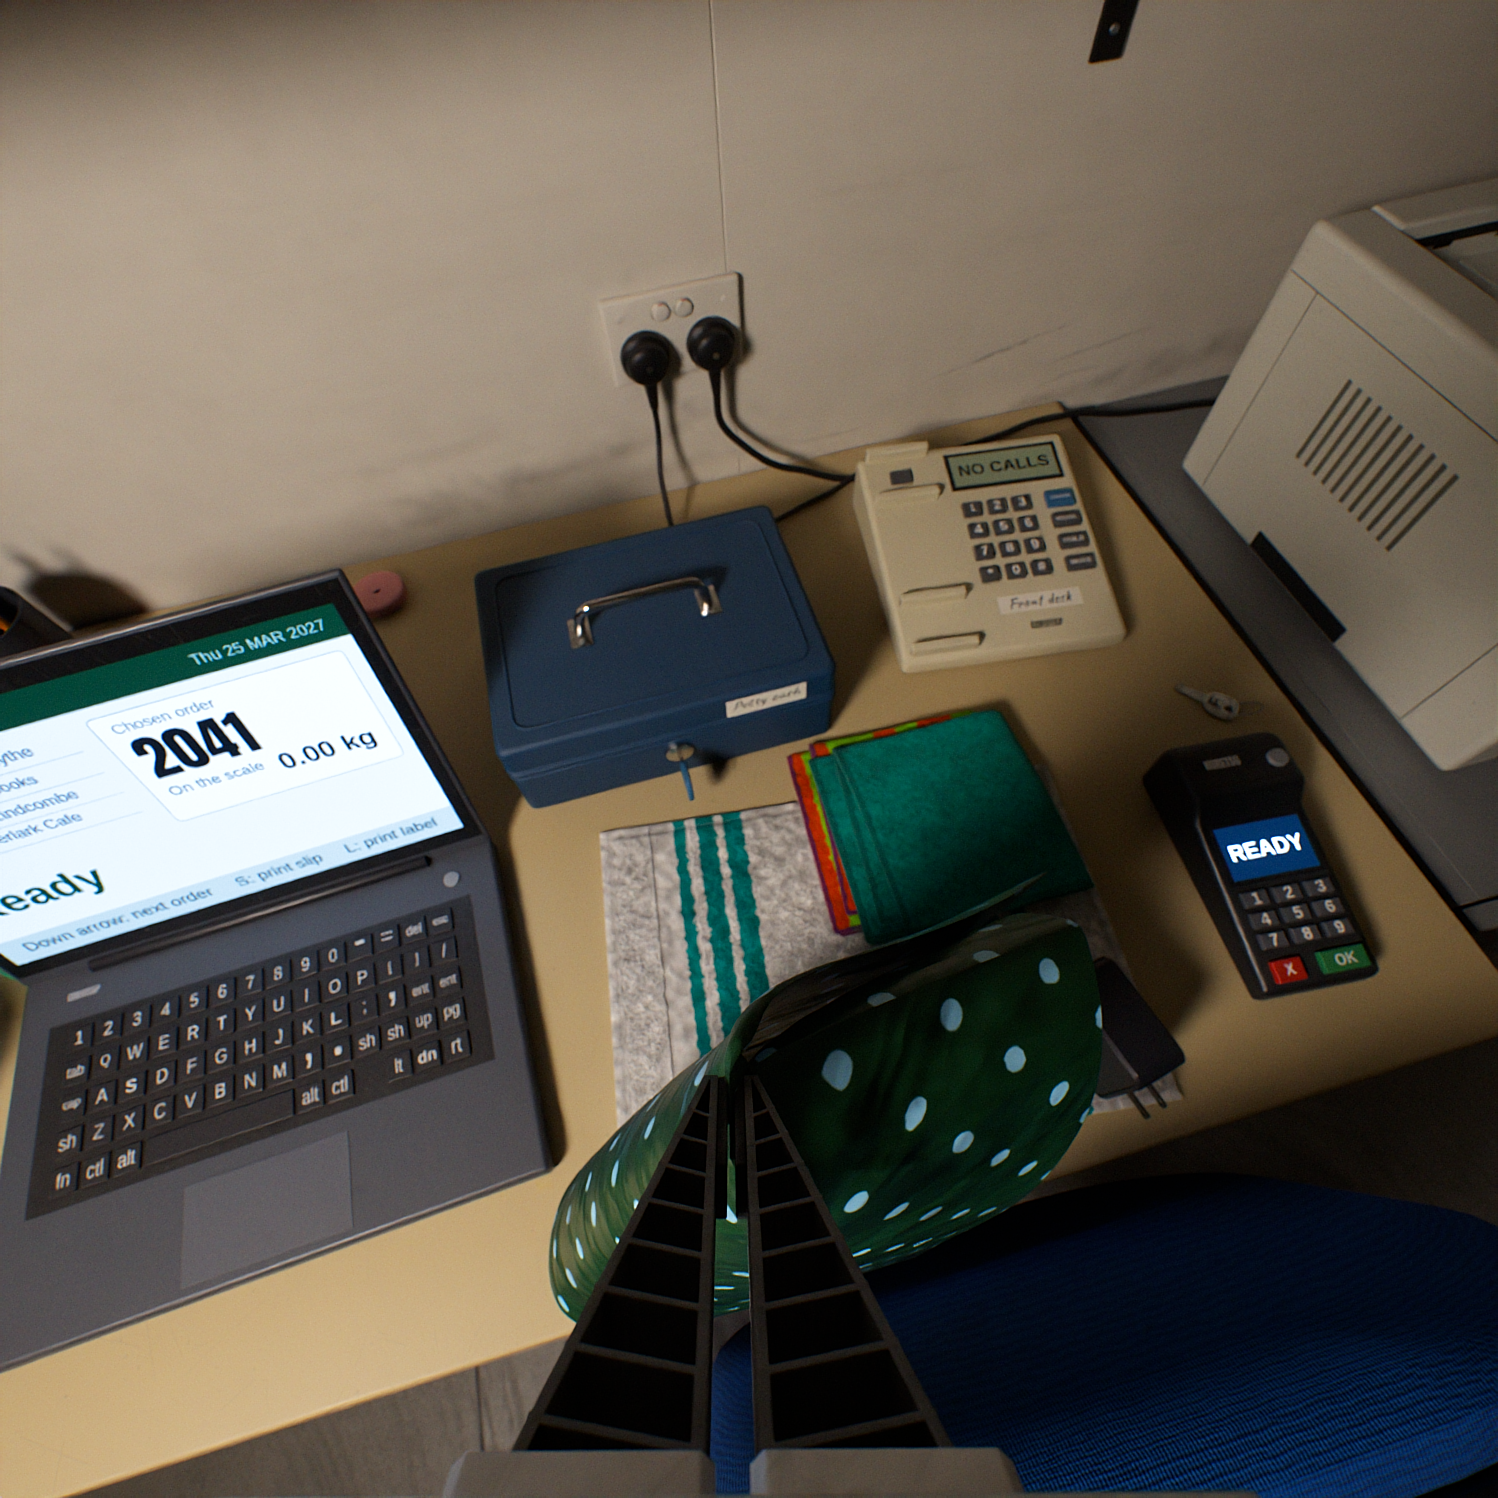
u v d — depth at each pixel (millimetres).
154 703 436
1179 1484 245
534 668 561
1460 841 567
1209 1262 352
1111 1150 464
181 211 493
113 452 607
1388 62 613
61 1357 443
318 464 660
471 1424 993
